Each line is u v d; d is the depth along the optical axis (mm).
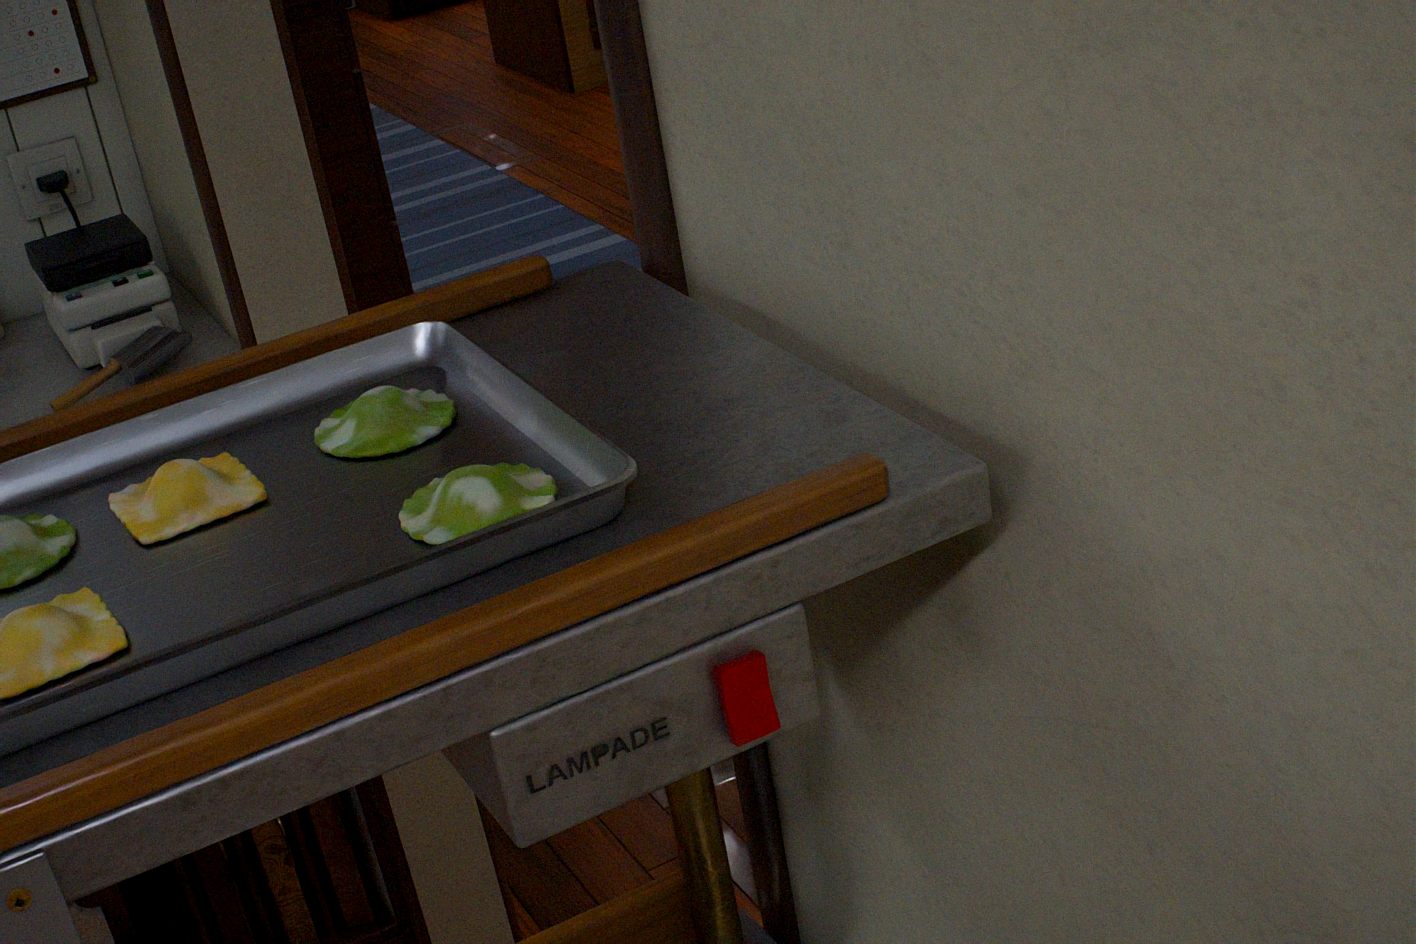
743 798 1055
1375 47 473
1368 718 568
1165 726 671
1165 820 693
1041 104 609
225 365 831
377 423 756
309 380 809
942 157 672
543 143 5770
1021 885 818
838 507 651
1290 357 544
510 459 730
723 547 633
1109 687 696
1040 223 633
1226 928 681
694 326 828
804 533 650
